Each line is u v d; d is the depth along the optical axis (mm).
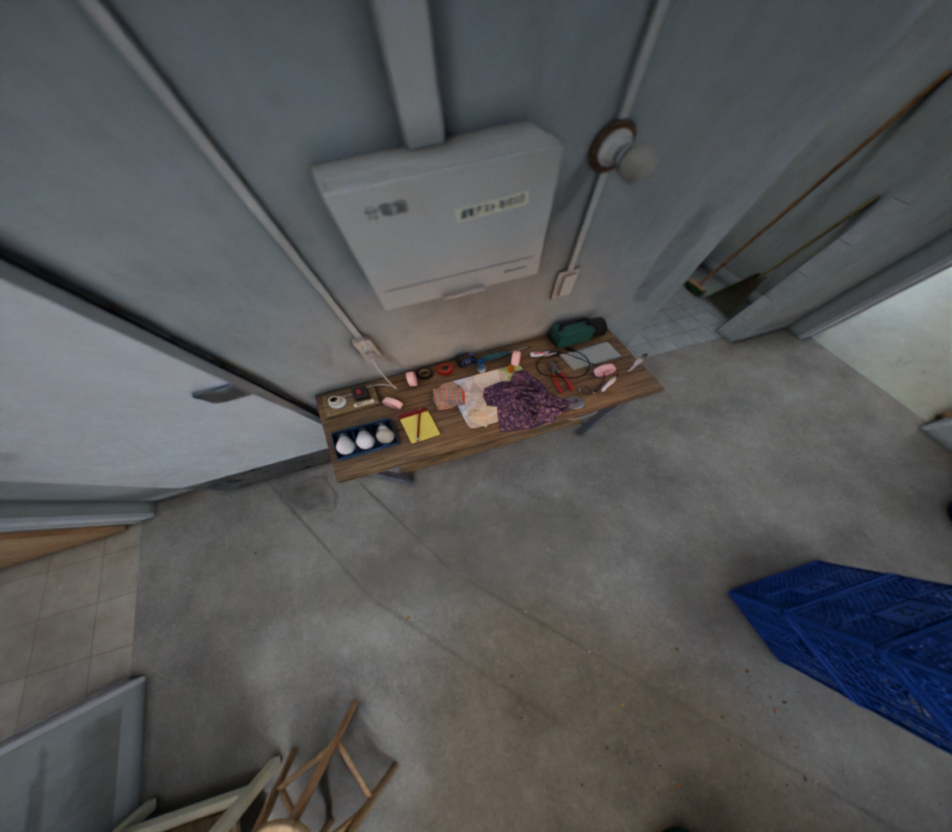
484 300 883
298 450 1470
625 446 1762
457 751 1211
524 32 390
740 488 1613
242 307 667
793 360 1963
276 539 1641
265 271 602
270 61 353
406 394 1100
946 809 1066
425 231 506
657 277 1028
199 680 1372
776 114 593
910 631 880
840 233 1650
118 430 873
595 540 1539
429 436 1007
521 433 1649
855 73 561
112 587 1579
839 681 1025
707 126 577
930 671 757
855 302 1716
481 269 623
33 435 785
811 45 496
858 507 1534
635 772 1154
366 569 1543
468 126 469
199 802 1102
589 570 1479
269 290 646
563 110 484
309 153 445
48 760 1052
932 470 1595
